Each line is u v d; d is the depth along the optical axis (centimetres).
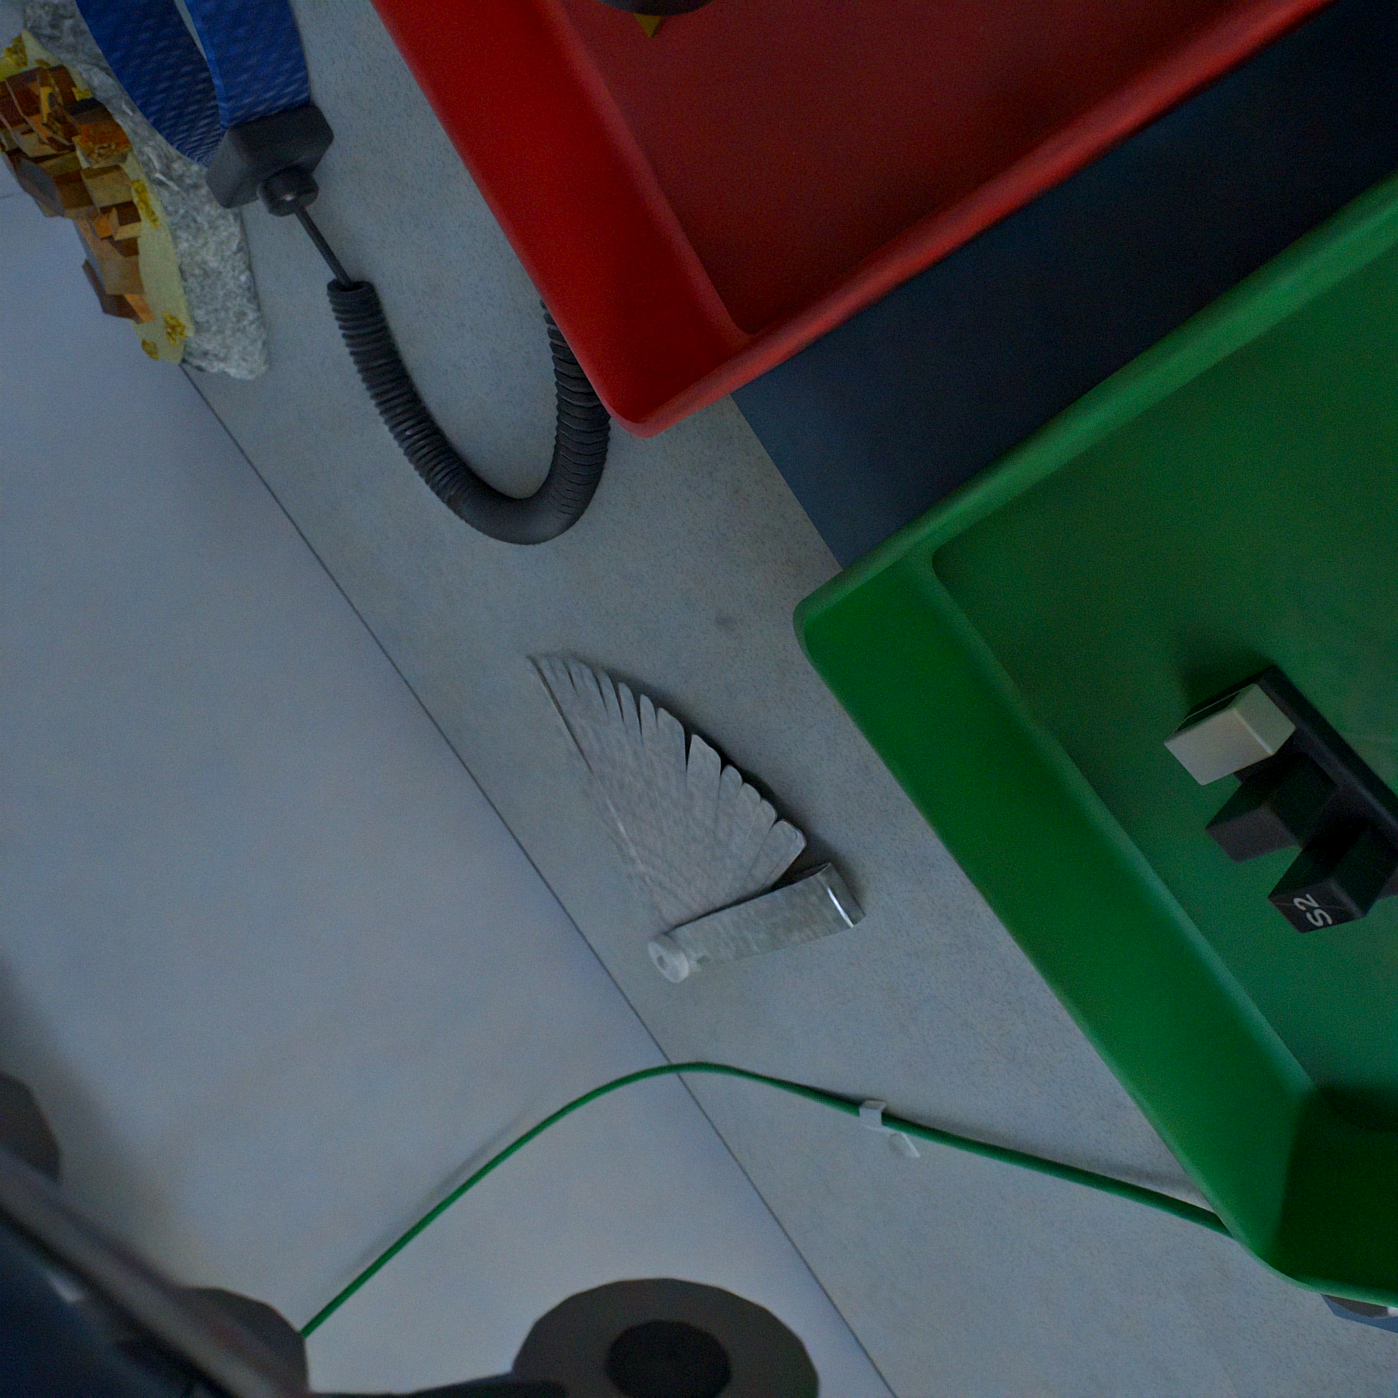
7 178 40.0
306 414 33.0
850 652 17.3
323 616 41.7
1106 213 13.7
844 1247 37.7
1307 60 11.7
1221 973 18.3
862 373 17.6
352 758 41.0
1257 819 14.2
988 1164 28.2
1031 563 16.7
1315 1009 17.5
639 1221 42.2
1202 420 13.8
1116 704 17.0
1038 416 15.8
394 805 41.3
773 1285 44.1
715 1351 9.8
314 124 24.2
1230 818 14.5
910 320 16.5
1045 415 15.7
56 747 36.9
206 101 26.3
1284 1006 17.9
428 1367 38.0
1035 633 17.3
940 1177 30.3
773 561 21.8
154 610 39.1
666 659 26.4
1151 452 14.5
